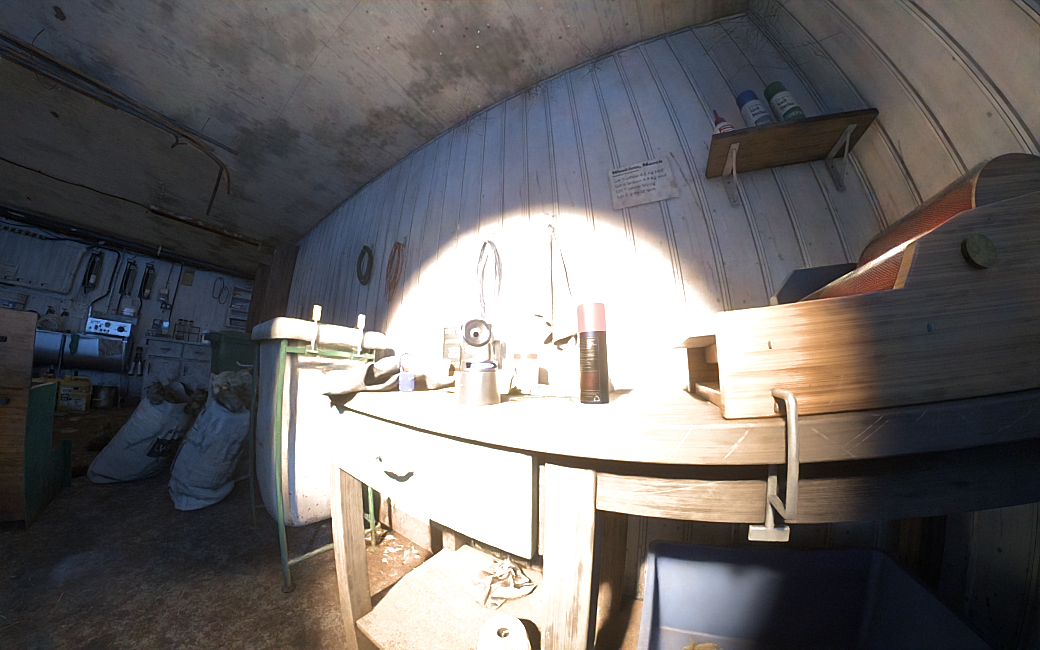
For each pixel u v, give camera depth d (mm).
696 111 700
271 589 531
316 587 599
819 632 234
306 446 774
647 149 769
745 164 571
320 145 1378
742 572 360
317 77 944
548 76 1019
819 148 451
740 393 185
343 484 484
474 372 358
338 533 459
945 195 124
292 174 1587
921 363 107
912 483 100
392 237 1436
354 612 409
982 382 75
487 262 1027
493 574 617
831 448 128
